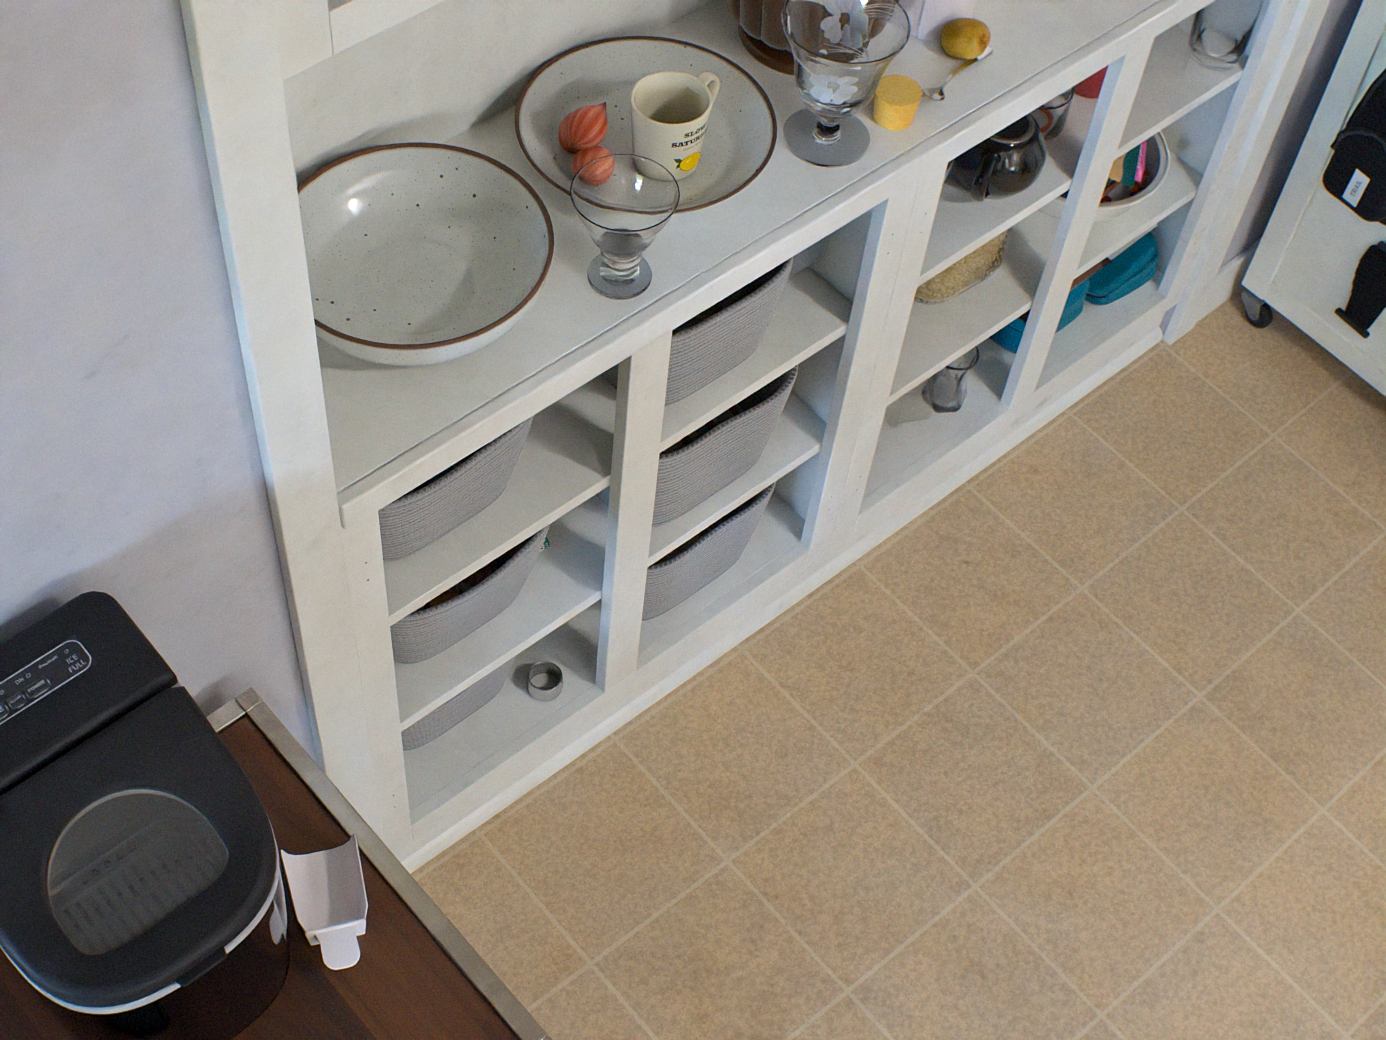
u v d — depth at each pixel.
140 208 1.252
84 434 1.377
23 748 1.379
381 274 1.779
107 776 1.377
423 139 1.875
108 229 1.246
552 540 2.237
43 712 1.395
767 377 2.090
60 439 1.363
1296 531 2.654
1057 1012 2.244
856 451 2.352
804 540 2.480
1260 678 2.512
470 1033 1.535
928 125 1.907
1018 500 2.693
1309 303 2.755
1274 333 2.876
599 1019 2.254
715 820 2.407
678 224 1.827
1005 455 2.741
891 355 2.217
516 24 1.843
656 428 1.954
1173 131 2.593
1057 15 2.011
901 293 2.116
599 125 1.816
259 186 1.286
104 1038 1.393
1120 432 2.764
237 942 1.366
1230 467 2.723
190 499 1.519
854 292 2.134
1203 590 2.598
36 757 1.376
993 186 2.198
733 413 2.259
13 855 1.345
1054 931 2.306
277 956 1.472
